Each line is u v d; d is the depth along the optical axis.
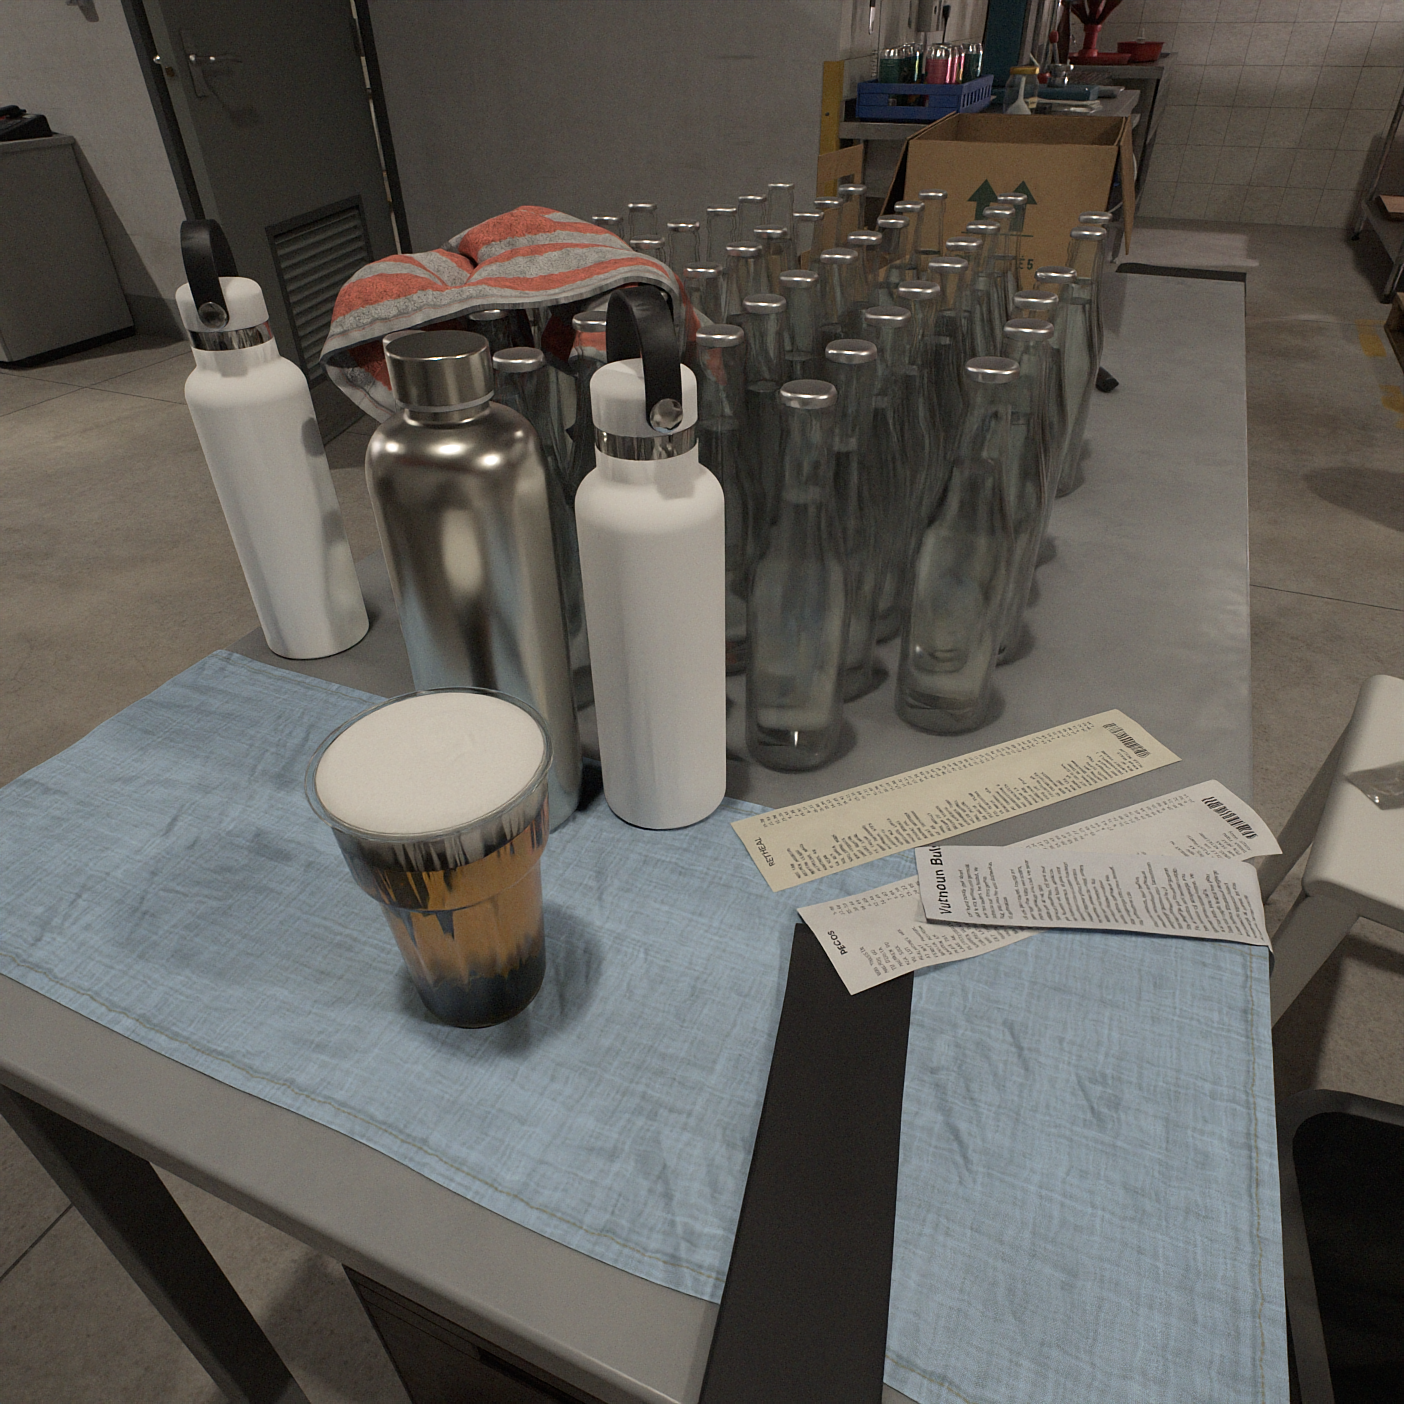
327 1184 0.391
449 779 0.369
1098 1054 0.434
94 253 3.908
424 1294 0.367
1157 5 5.523
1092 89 2.979
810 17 2.539
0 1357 1.009
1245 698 0.654
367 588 0.790
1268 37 5.409
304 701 0.661
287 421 0.614
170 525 2.622
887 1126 0.402
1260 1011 0.452
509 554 0.448
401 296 0.621
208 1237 1.105
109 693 1.983
